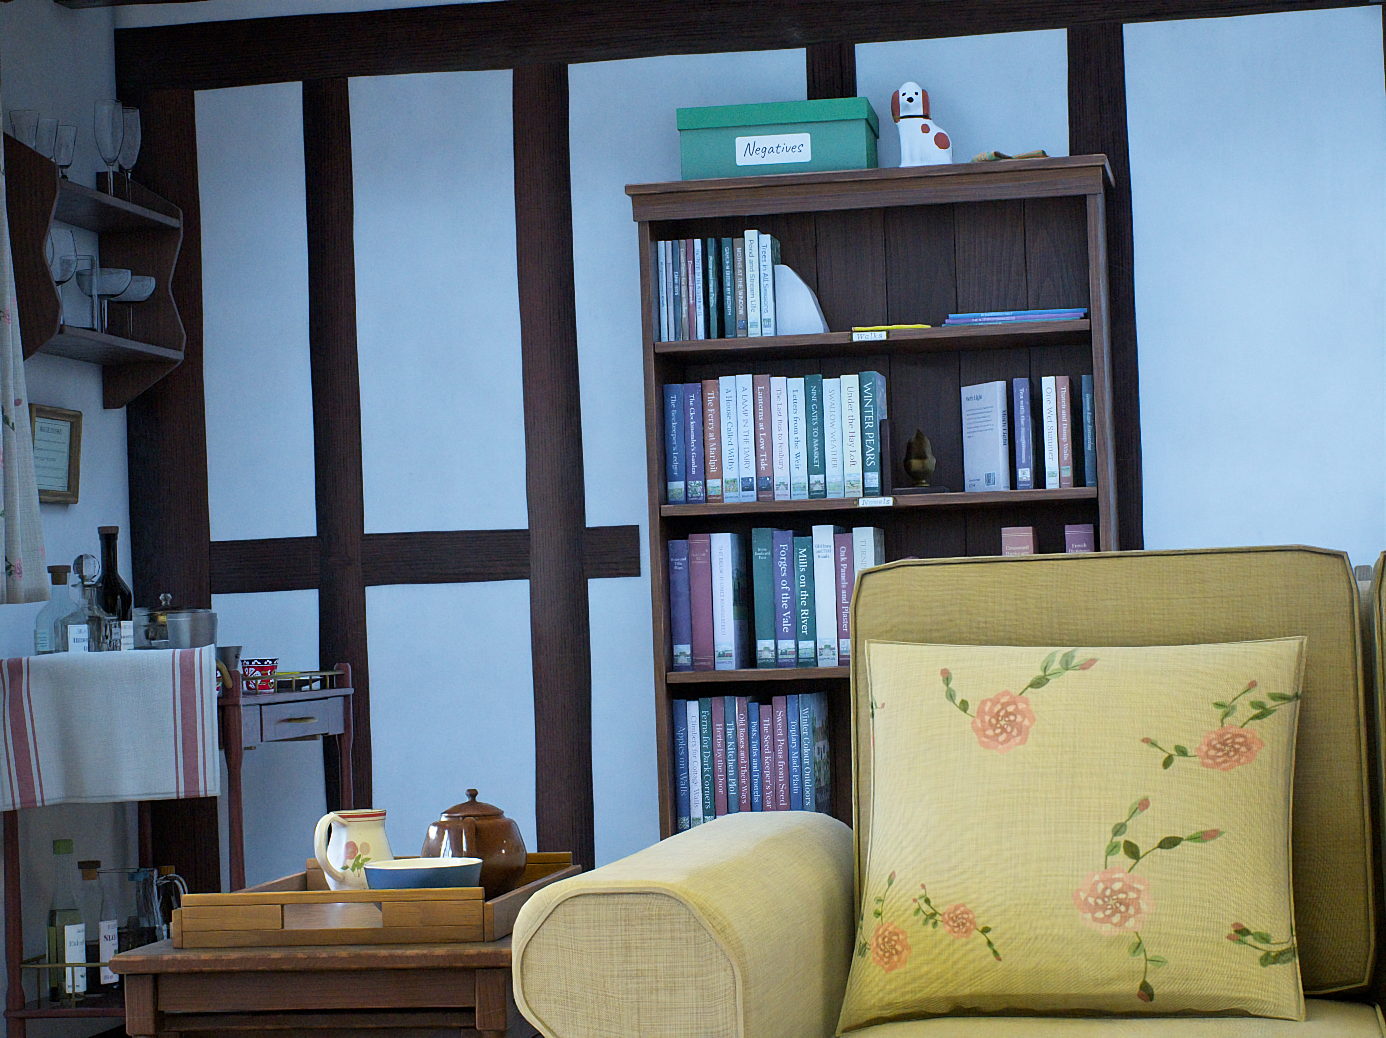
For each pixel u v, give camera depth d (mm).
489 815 3297
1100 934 3006
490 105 5913
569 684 5849
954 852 3086
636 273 5852
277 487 5970
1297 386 5622
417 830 5901
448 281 5919
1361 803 3197
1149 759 3082
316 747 5942
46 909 5536
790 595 5526
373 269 5947
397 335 5935
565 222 5875
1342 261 5614
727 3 5828
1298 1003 2969
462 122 5923
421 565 5909
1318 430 5613
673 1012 2661
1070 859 3042
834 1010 3149
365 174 5955
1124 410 5673
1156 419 5667
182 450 6002
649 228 5532
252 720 5275
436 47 5930
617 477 5848
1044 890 3036
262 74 5992
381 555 5924
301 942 3017
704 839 3159
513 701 5873
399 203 5941
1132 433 5669
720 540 5554
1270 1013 2960
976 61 5745
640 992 2667
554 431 5867
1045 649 3206
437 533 5905
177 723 5129
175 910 3039
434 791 5897
